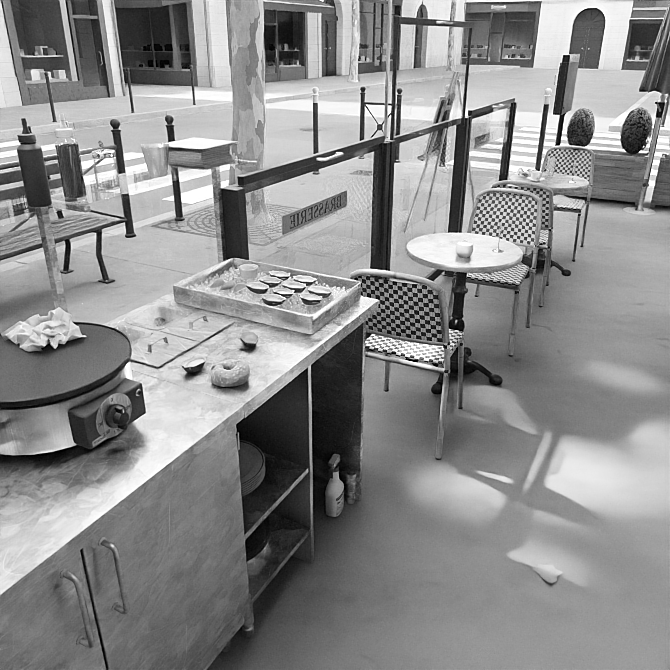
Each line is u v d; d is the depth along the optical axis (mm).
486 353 3833
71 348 1504
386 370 3336
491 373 3495
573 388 3453
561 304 4550
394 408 3257
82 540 1177
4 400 1288
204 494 1548
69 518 1201
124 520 1307
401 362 2811
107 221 4824
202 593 1633
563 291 4785
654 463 2844
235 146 6193
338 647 1976
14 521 1193
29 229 4615
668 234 6208
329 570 2262
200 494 1533
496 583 2212
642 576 2244
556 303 4567
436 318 2588
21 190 4565
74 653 1256
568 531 2448
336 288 2252
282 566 2077
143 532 1370
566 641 2000
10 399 1291
